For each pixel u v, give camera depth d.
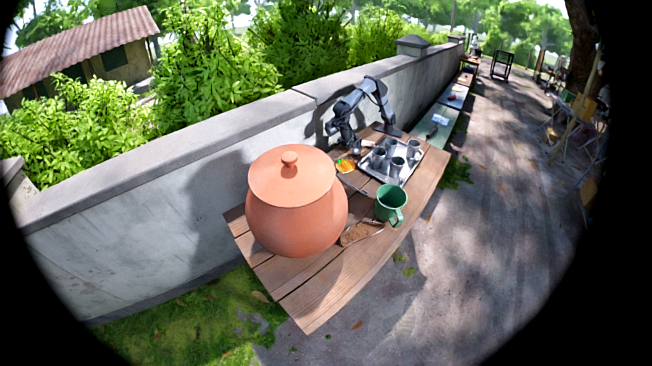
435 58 2.286
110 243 0.438
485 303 0.499
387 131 1.134
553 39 6.845
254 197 0.471
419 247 1.047
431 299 0.683
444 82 3.381
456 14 14.218
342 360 0.470
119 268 0.470
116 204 0.452
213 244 0.835
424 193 0.706
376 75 1.235
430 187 0.728
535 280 0.411
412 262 0.959
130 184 0.469
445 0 13.635
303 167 0.465
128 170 0.495
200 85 1.895
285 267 0.501
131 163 0.529
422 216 1.280
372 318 0.678
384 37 4.274
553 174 1.080
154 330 0.483
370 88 0.871
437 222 1.191
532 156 1.460
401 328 0.576
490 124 2.298
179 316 0.631
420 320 0.585
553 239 0.551
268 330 0.651
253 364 0.448
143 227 0.545
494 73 4.463
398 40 1.891
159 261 0.626
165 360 0.338
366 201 0.723
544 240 0.602
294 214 0.413
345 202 0.501
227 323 0.663
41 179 0.619
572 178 0.872
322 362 0.470
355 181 0.830
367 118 1.388
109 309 0.403
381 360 0.429
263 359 0.483
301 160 0.489
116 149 1.363
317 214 0.422
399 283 0.848
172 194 0.612
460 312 0.530
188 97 1.848
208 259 0.844
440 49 2.391
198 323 0.621
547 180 1.063
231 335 0.593
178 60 1.943
